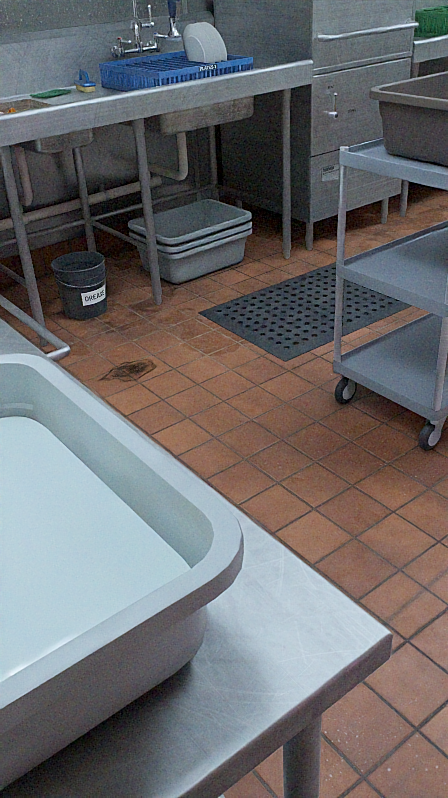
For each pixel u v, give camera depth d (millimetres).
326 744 1474
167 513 654
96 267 3135
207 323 3137
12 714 461
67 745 572
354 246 3817
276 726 587
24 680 470
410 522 2014
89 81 3196
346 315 3106
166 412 2556
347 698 1561
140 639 511
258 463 2278
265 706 600
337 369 2459
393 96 1947
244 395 2624
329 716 1527
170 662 597
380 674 1607
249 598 699
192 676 628
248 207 4344
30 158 3408
